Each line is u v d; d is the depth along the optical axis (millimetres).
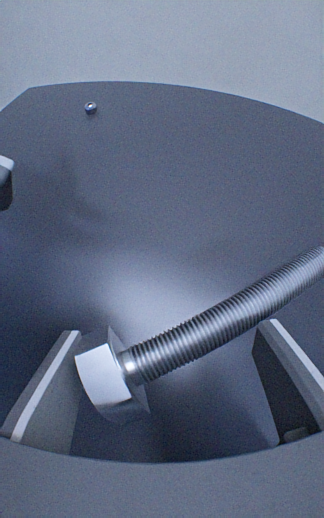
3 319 210
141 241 247
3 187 57
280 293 96
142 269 233
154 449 155
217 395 176
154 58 482
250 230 249
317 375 54
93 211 267
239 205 265
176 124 343
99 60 517
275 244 240
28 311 214
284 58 368
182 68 490
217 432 160
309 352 186
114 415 72
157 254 239
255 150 311
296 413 51
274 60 384
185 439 158
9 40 451
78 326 208
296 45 326
